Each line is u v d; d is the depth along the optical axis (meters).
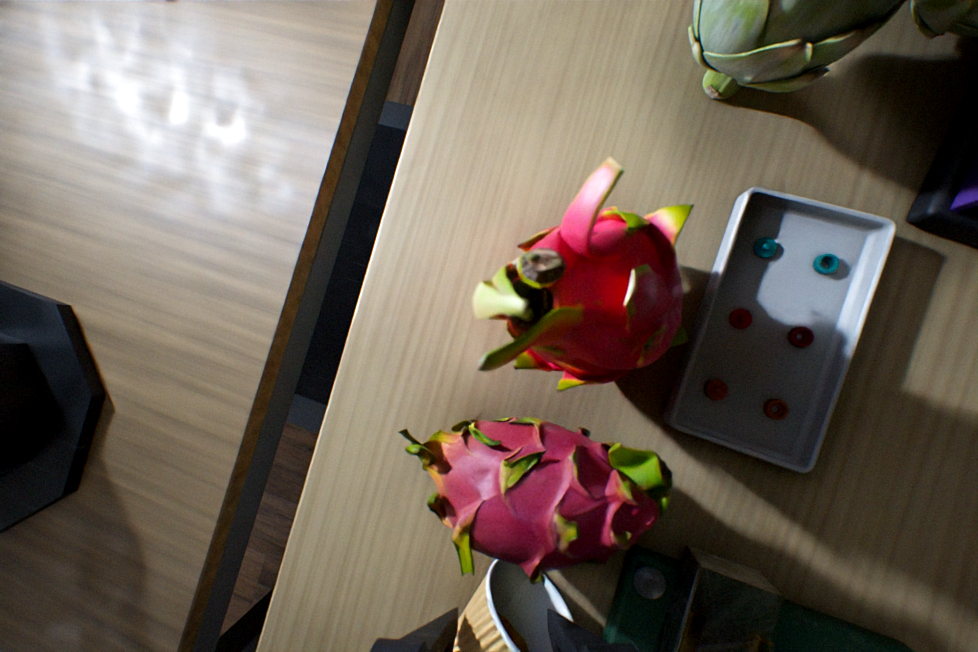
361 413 0.239
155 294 0.278
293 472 1.087
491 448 0.168
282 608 0.242
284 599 0.242
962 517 0.189
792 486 0.201
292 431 1.093
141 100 0.286
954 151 0.184
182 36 0.282
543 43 0.230
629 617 0.198
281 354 0.274
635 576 0.196
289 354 0.285
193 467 0.268
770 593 0.170
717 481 0.206
